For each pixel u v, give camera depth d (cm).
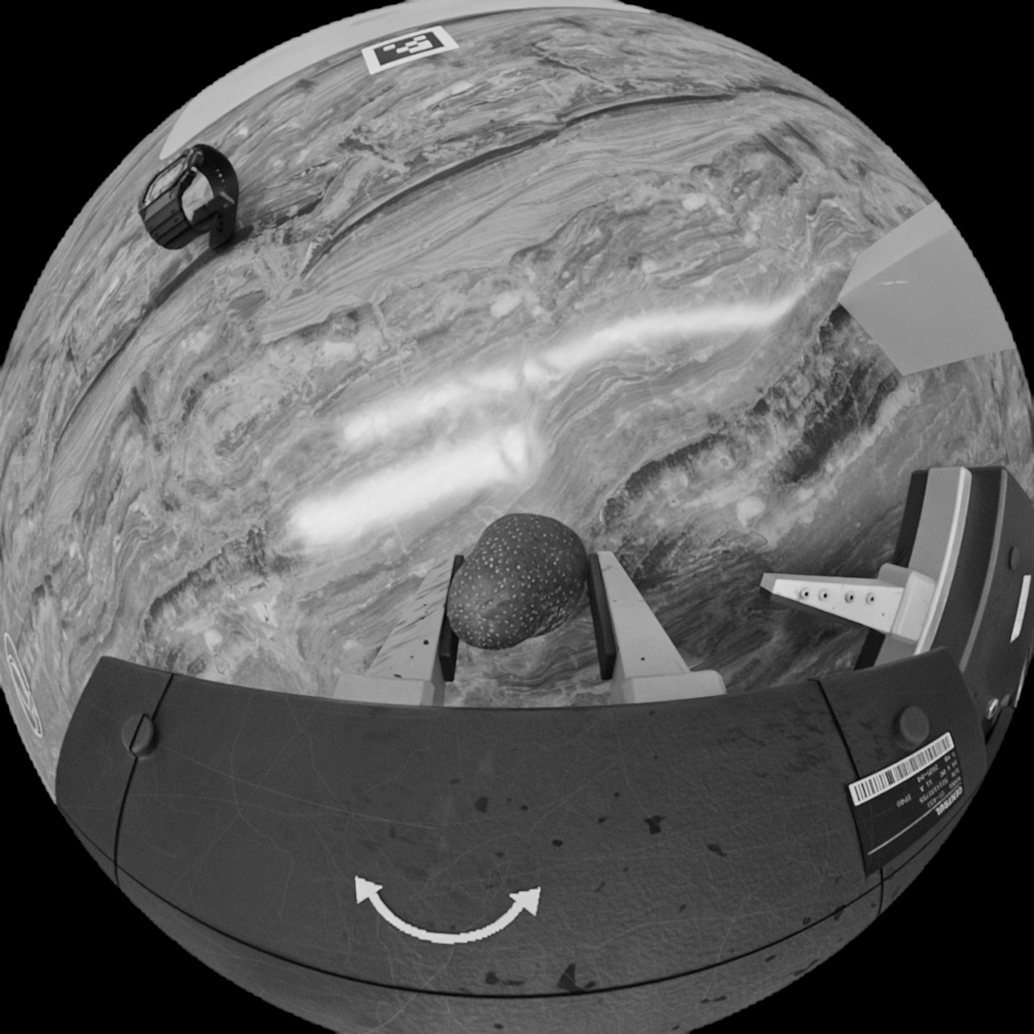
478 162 17.5
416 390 18.7
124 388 20.0
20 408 21.7
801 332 17.0
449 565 10.2
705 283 17.3
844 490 17.5
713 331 17.5
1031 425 14.5
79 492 21.0
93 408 20.4
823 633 18.1
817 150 15.4
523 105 16.9
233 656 20.6
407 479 19.0
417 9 15.2
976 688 6.2
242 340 19.1
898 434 16.9
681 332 17.6
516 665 19.4
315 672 20.2
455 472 18.9
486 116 17.1
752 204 16.5
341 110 17.5
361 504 19.3
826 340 16.9
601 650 8.7
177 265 19.1
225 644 20.6
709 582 18.4
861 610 8.7
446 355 18.5
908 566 10.2
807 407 17.4
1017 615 5.7
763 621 18.3
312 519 19.5
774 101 15.1
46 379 20.9
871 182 15.1
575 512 18.6
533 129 17.0
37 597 22.8
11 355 22.2
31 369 21.3
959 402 16.2
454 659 8.8
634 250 17.4
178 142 17.9
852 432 17.2
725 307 17.3
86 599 21.7
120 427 20.2
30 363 21.3
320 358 18.9
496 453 18.7
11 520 22.8
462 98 17.0
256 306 18.9
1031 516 5.4
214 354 19.3
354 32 15.9
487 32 16.1
